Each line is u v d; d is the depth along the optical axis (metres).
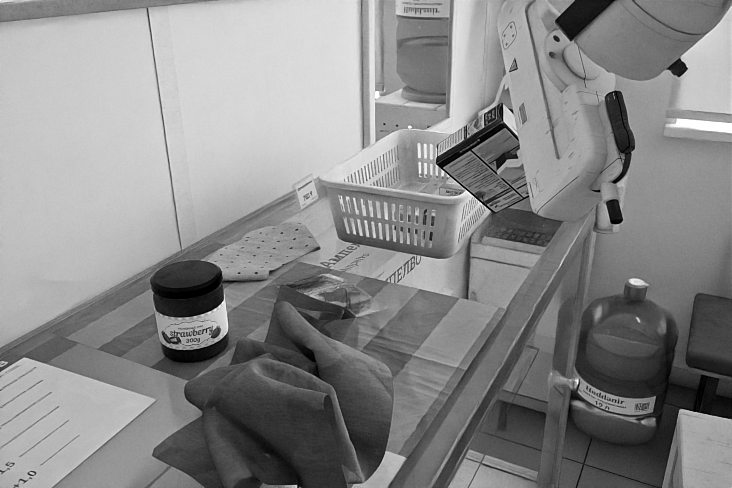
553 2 0.428
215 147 0.889
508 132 0.540
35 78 0.637
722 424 0.556
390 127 1.346
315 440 0.434
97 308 0.717
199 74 0.837
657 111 1.948
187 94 0.824
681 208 2.017
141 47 0.746
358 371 0.496
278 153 1.024
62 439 0.523
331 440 0.431
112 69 0.716
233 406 0.458
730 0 0.381
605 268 2.199
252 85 0.936
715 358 1.606
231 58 0.886
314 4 1.038
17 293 0.662
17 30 0.612
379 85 1.269
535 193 0.482
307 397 0.423
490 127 0.540
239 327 0.678
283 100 1.010
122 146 0.747
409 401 0.564
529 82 0.506
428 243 0.816
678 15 0.383
